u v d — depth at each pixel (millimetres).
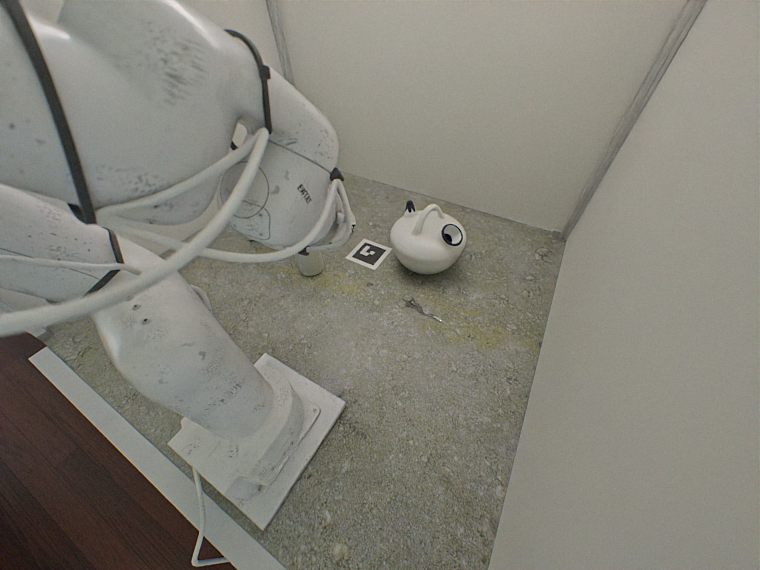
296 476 394
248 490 366
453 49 607
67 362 525
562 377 358
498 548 334
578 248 564
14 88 110
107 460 1122
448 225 583
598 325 314
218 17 642
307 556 350
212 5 625
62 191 140
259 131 182
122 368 222
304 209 238
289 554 351
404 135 789
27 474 1094
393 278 654
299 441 419
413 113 737
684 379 163
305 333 560
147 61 136
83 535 975
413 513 376
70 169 130
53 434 1187
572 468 244
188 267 686
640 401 193
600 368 268
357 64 726
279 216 223
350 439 435
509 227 774
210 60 152
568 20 499
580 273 474
